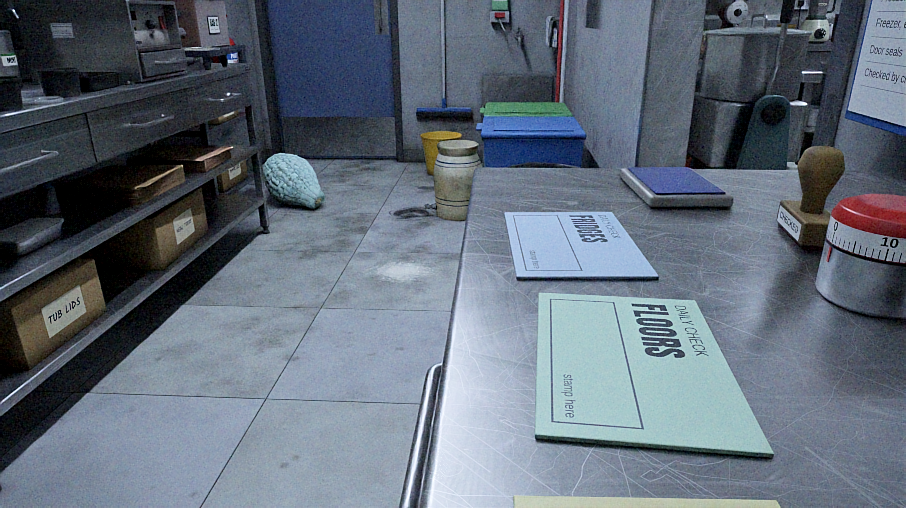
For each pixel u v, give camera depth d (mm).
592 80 2690
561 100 3466
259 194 3094
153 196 2168
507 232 495
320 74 4551
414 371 1949
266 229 3174
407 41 4346
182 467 1544
